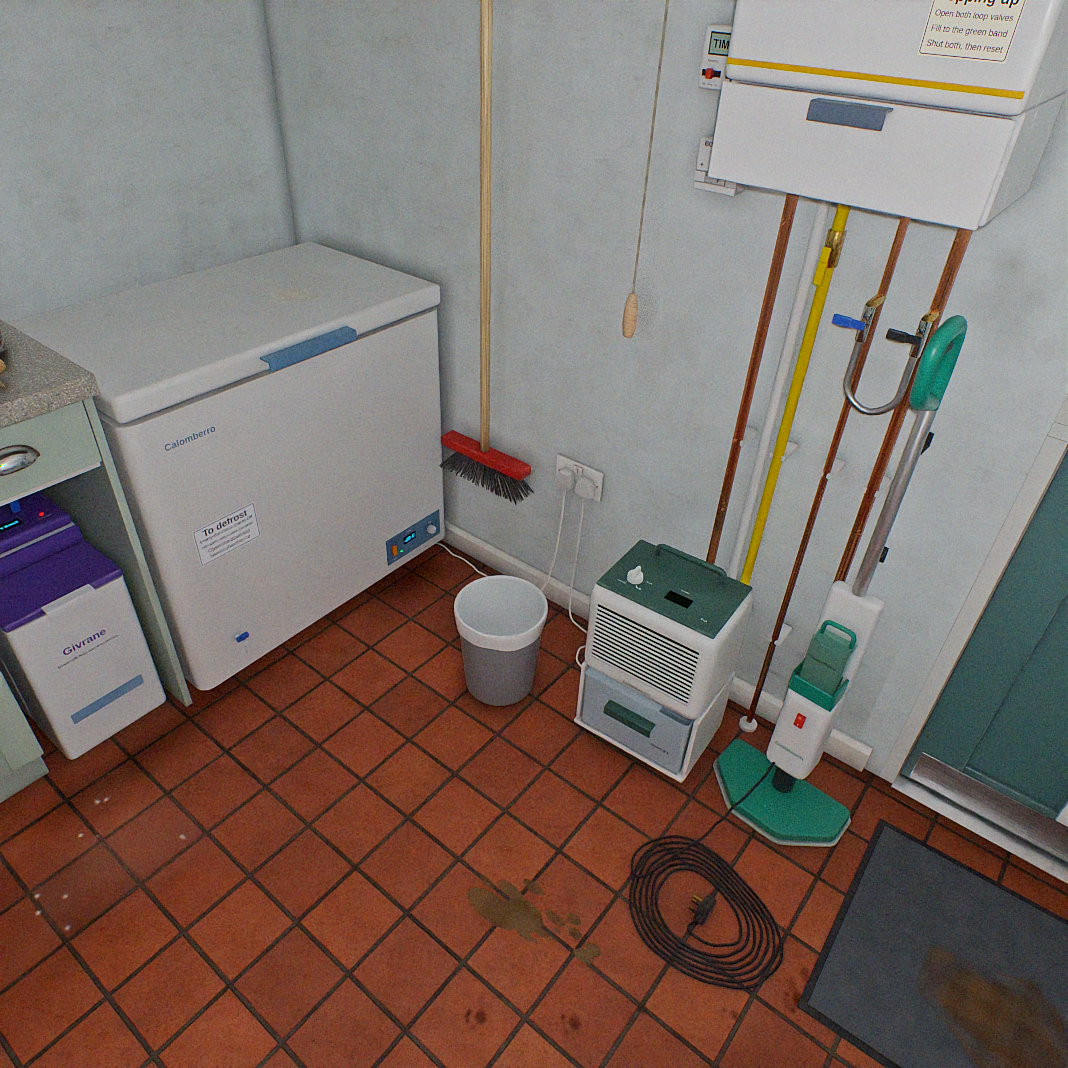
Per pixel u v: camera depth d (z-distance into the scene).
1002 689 1.612
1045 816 1.681
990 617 1.559
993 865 1.706
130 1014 1.413
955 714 1.708
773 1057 1.395
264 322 1.781
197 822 1.721
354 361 1.899
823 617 1.547
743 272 1.525
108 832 1.695
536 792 1.812
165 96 1.907
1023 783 1.694
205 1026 1.402
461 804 1.780
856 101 1.022
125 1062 1.353
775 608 1.846
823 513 1.654
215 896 1.591
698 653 1.587
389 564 2.325
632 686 1.757
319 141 2.097
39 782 1.787
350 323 1.836
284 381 1.760
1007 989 1.496
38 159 1.753
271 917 1.561
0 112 1.665
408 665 2.114
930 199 1.020
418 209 1.984
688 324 1.651
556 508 2.166
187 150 1.999
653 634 1.634
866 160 1.046
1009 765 1.695
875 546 1.408
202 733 1.911
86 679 1.772
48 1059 1.353
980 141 0.959
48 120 1.738
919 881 1.665
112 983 1.454
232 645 1.962
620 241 1.663
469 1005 1.445
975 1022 1.447
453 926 1.560
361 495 2.112
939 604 1.582
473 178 1.831
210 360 1.615
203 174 2.056
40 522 1.736
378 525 2.218
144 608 1.815
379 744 1.904
